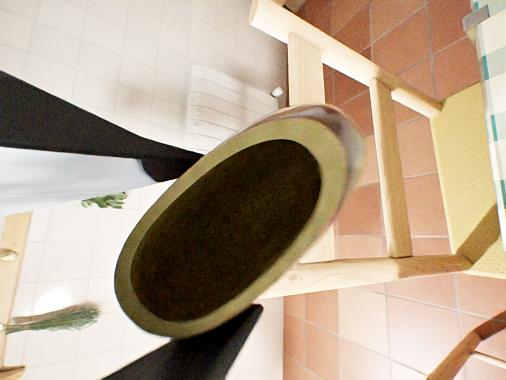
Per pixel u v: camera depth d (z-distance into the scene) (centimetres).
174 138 121.9
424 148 92.4
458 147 46.2
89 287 94.5
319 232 5.9
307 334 131.4
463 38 86.1
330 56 34.2
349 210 118.2
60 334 88.2
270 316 144.0
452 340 78.7
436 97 91.0
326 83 142.0
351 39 129.7
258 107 141.4
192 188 8.1
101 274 97.2
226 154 5.9
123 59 112.0
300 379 131.8
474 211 43.0
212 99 123.3
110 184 7.1
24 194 5.9
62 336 88.4
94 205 98.5
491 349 71.0
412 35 101.7
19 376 78.5
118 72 110.0
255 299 6.3
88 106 101.5
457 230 44.8
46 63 95.1
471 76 82.7
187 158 7.3
